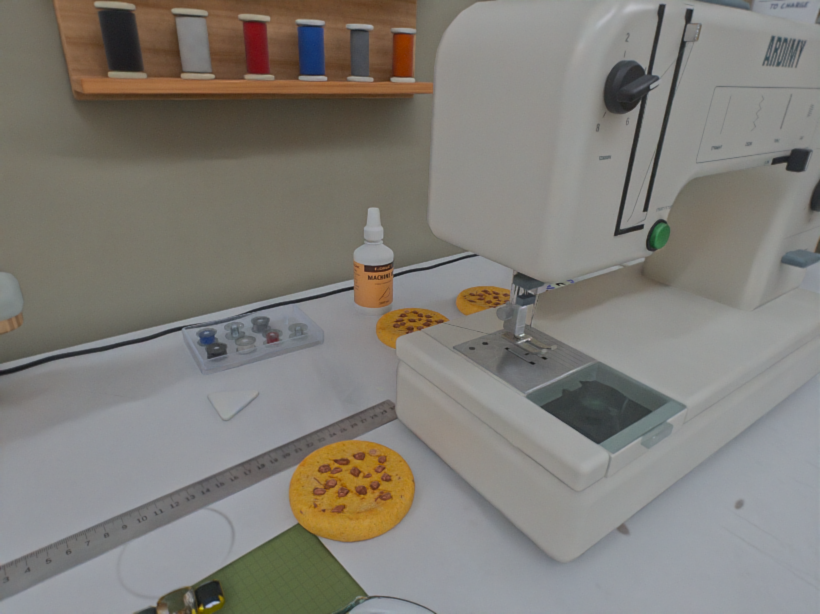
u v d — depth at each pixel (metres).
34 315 0.506
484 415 0.319
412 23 0.634
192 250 0.578
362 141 0.662
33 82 0.444
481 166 0.277
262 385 0.472
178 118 0.523
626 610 0.286
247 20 0.491
